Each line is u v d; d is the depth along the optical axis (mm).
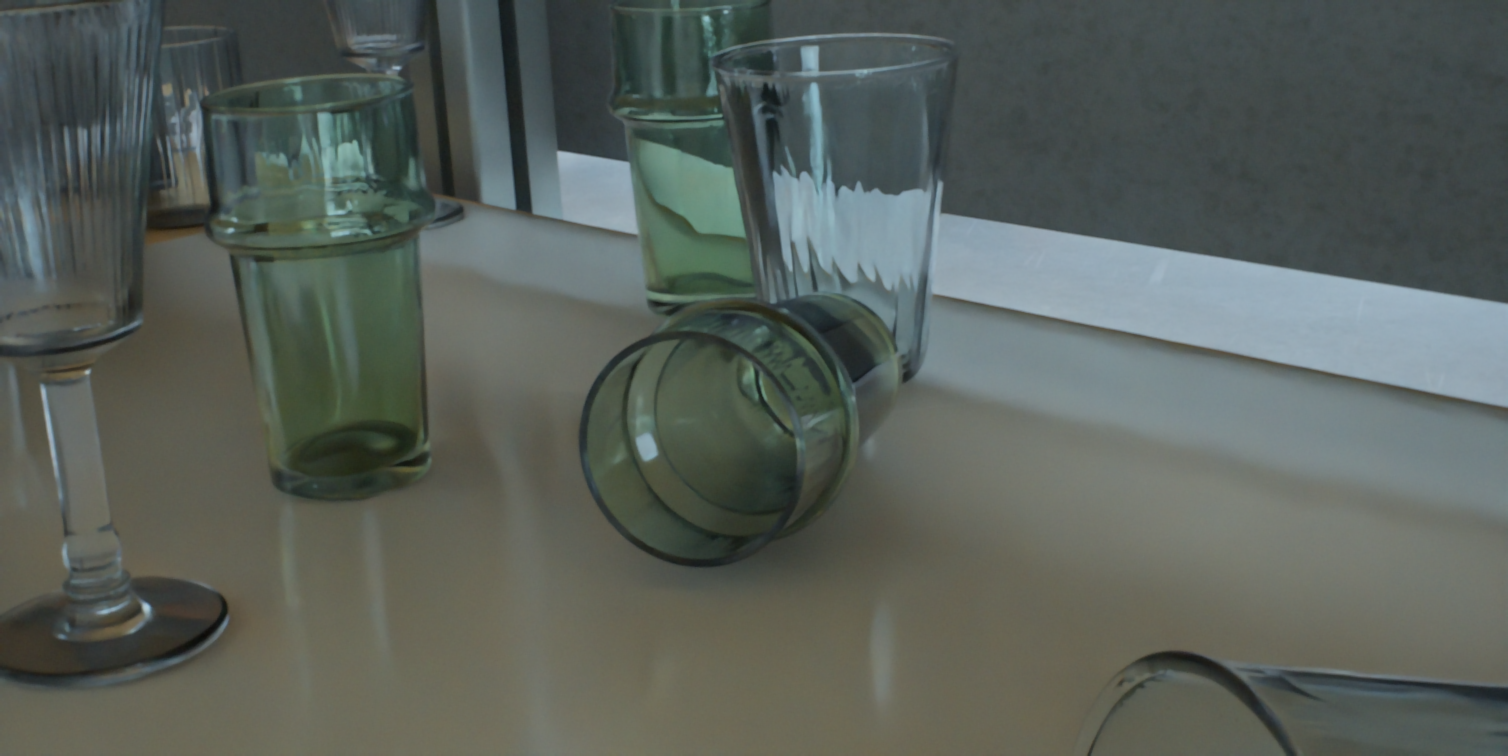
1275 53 866
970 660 521
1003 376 751
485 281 928
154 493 674
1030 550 589
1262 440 669
